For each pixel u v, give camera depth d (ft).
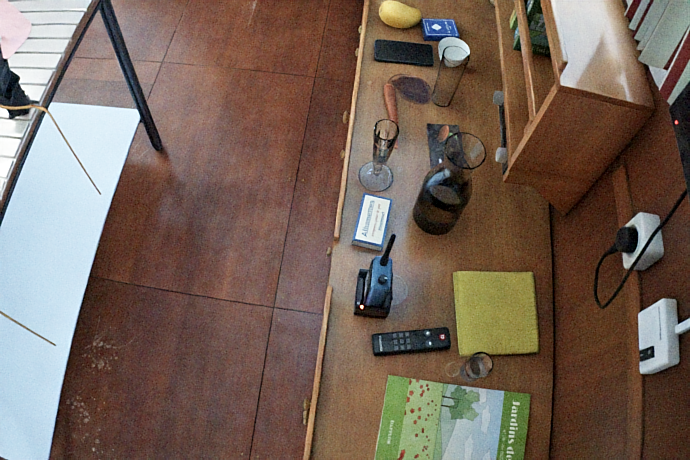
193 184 6.643
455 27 4.412
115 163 5.874
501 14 3.603
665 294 2.091
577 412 2.746
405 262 3.500
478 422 3.034
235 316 5.929
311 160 6.876
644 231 2.195
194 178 6.681
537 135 2.711
